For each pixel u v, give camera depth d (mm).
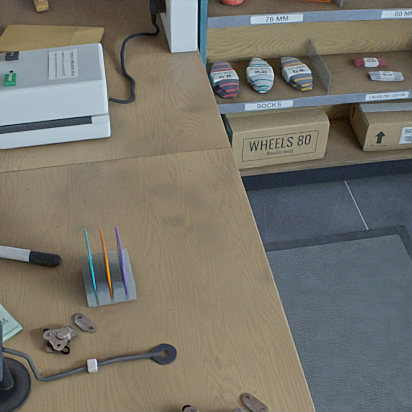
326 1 2021
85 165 1139
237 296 950
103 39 1433
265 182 2465
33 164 1139
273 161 2400
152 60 1375
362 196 2483
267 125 2299
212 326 912
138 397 831
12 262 982
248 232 1038
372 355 1982
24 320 909
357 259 2255
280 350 886
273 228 2357
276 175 2450
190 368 864
